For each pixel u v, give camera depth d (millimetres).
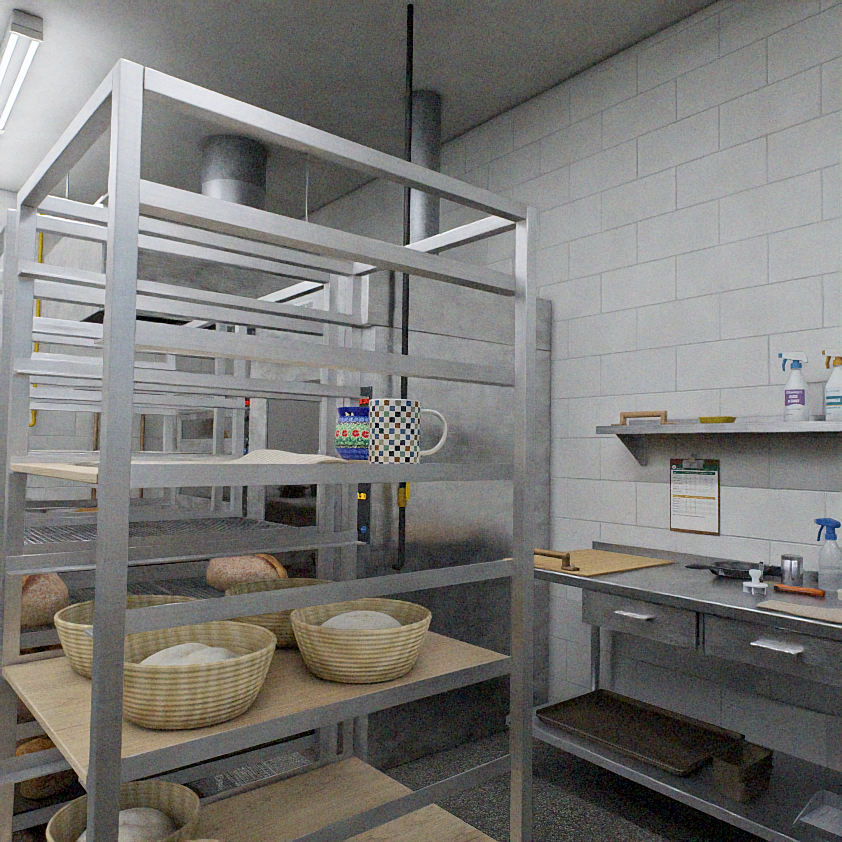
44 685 981
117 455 714
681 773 2367
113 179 725
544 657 3576
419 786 2807
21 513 1092
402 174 966
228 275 3759
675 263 3116
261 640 969
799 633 1995
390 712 2973
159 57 3505
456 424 3244
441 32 3260
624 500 3278
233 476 820
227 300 1320
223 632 1005
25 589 1318
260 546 1353
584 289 3512
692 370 3032
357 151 918
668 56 3185
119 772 708
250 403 3771
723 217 2947
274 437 3648
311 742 1554
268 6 3088
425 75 3635
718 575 2663
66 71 3649
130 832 1038
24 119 4194
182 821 1127
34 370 1107
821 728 2571
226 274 3752
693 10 3070
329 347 911
